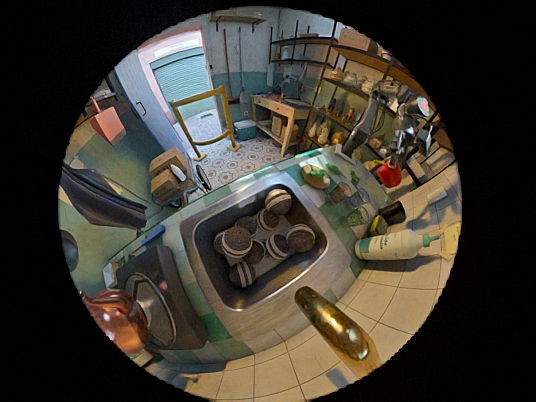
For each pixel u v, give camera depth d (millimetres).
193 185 804
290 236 299
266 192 348
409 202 193
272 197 310
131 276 124
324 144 1082
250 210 401
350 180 362
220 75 788
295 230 296
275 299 192
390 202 327
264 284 270
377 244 165
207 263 246
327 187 336
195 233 265
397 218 205
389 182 160
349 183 354
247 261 312
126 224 241
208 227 319
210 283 203
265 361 85
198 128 2191
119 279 107
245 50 519
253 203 364
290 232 307
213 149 1701
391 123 366
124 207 234
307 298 58
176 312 116
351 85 351
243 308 183
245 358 102
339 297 184
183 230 255
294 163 379
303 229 288
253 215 460
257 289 257
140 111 348
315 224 288
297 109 867
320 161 397
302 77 666
